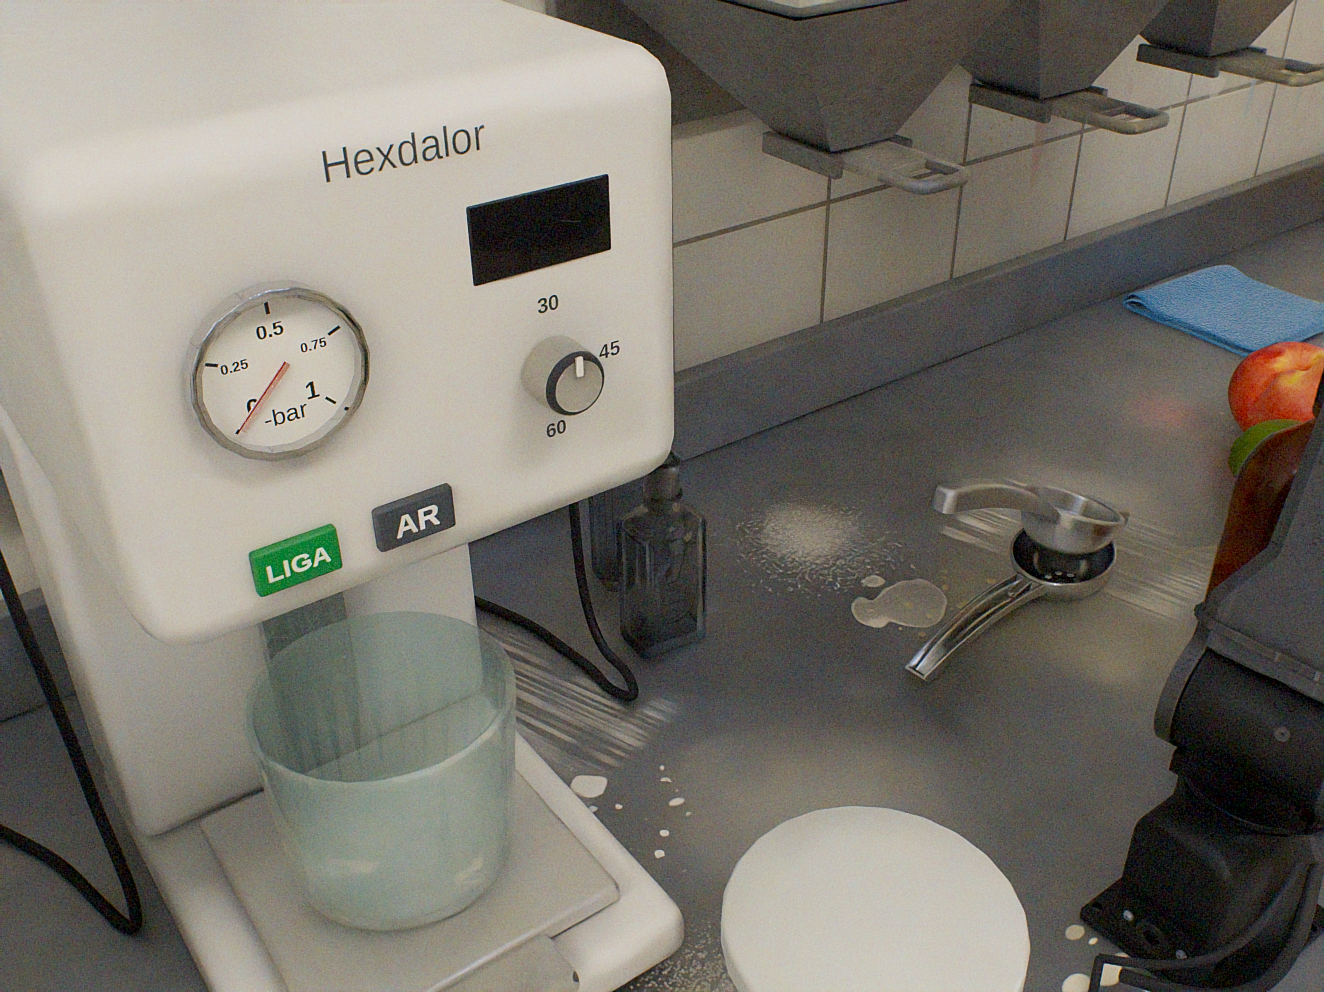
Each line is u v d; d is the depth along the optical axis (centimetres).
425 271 36.3
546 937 55.6
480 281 37.4
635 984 60.0
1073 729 74.2
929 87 73.6
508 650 80.9
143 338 32.3
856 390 108.6
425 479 39.4
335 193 33.7
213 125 32.2
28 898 64.7
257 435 35.2
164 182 31.2
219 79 35.3
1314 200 140.4
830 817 54.8
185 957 61.6
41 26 41.1
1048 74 79.9
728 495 96.0
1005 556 88.9
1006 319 116.7
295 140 32.8
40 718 76.0
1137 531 91.3
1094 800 69.5
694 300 95.9
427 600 65.7
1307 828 54.9
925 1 67.5
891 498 95.3
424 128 34.6
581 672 79.0
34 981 60.5
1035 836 67.4
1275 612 53.8
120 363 32.4
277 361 34.6
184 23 41.3
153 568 35.6
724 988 59.8
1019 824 68.1
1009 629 82.1
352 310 35.4
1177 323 119.3
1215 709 55.4
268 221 33.0
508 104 35.8
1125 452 100.6
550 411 41.1
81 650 56.1
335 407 36.3
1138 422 104.6
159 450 33.9
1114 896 63.4
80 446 34.4
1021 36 77.4
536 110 36.3
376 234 34.9
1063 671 78.5
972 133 106.0
